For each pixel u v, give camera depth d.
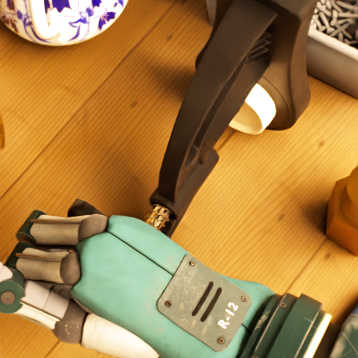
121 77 0.734
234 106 0.613
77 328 0.448
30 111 0.729
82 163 0.713
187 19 0.748
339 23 0.731
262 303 0.458
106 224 0.446
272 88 0.647
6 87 0.737
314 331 0.439
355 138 0.707
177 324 0.438
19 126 0.725
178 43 0.741
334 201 0.643
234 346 0.442
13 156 0.718
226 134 0.714
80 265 0.436
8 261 0.470
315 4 0.564
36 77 0.738
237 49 0.561
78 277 0.436
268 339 0.436
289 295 0.458
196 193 0.700
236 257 0.683
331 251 0.680
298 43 0.592
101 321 0.445
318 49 0.673
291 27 0.569
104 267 0.434
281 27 0.576
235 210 0.694
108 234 0.441
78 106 0.728
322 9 0.732
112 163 0.711
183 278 0.443
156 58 0.738
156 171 0.707
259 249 0.684
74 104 0.729
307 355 0.433
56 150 0.717
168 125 0.719
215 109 0.602
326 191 0.695
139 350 0.447
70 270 0.435
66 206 0.702
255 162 0.706
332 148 0.706
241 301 0.449
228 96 0.605
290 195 0.696
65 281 0.441
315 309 0.447
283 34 0.581
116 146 0.716
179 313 0.438
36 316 0.449
